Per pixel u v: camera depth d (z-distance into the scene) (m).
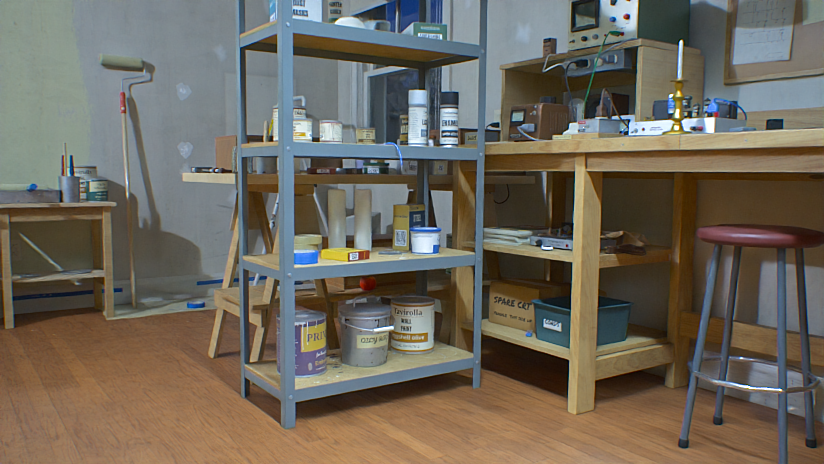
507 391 2.546
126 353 3.023
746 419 2.277
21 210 3.464
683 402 2.441
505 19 3.417
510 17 3.387
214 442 2.042
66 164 3.568
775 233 1.840
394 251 2.543
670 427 2.198
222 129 4.401
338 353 2.592
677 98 2.001
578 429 2.173
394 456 1.953
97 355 2.986
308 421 2.221
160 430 2.132
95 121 3.981
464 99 3.706
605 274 2.981
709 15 2.531
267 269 2.214
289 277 2.116
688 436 2.124
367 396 2.474
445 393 2.516
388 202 4.371
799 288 1.998
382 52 2.561
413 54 2.598
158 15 4.126
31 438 2.059
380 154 2.264
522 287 2.685
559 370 2.824
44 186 3.634
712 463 1.926
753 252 2.437
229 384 2.598
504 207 3.487
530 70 2.918
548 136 2.421
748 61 2.407
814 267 2.271
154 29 4.120
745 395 2.470
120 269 4.126
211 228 4.415
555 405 2.396
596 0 2.461
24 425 2.163
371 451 1.987
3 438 2.057
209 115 4.347
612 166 2.143
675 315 2.575
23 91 3.767
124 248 4.129
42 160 3.847
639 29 2.361
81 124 3.942
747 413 2.334
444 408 2.355
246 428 2.155
